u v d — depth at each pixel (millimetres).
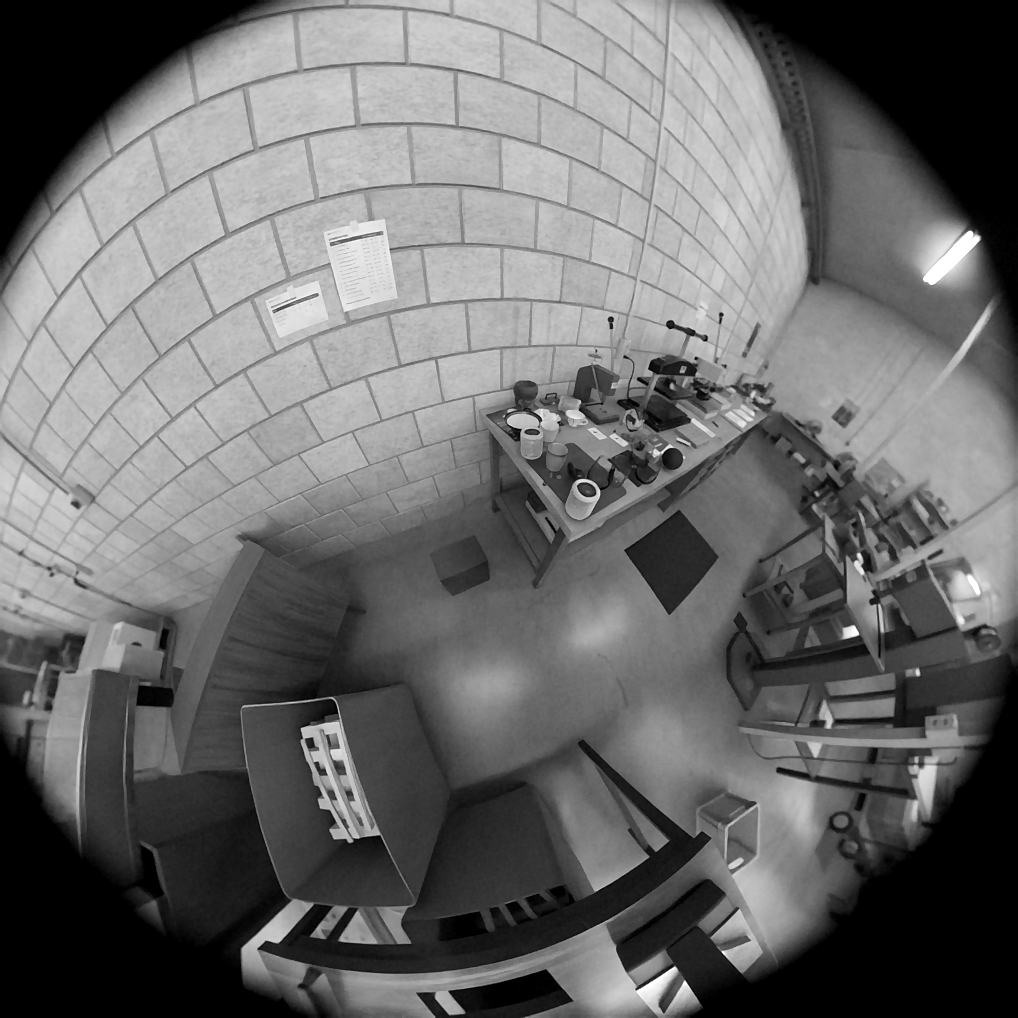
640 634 1057
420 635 1113
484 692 915
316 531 1170
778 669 484
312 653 689
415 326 666
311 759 324
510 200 375
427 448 1142
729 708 598
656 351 1202
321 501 1041
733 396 1694
